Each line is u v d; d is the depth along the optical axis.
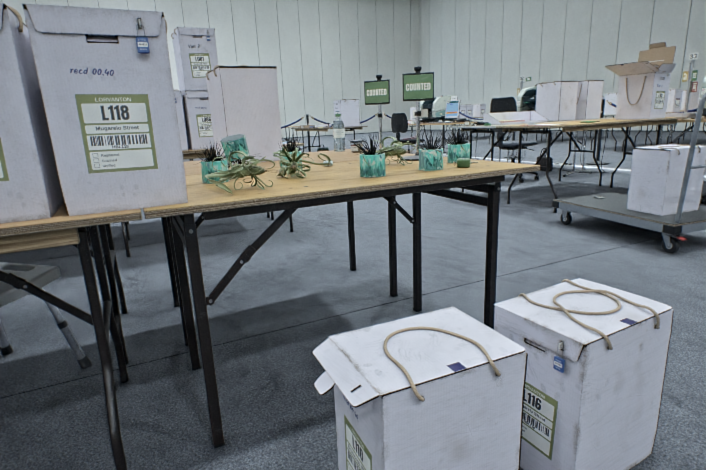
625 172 6.108
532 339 1.072
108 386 1.177
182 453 1.287
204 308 1.201
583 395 0.988
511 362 0.926
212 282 2.657
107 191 1.008
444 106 8.596
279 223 1.257
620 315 1.074
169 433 1.372
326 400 1.497
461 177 1.373
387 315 2.112
